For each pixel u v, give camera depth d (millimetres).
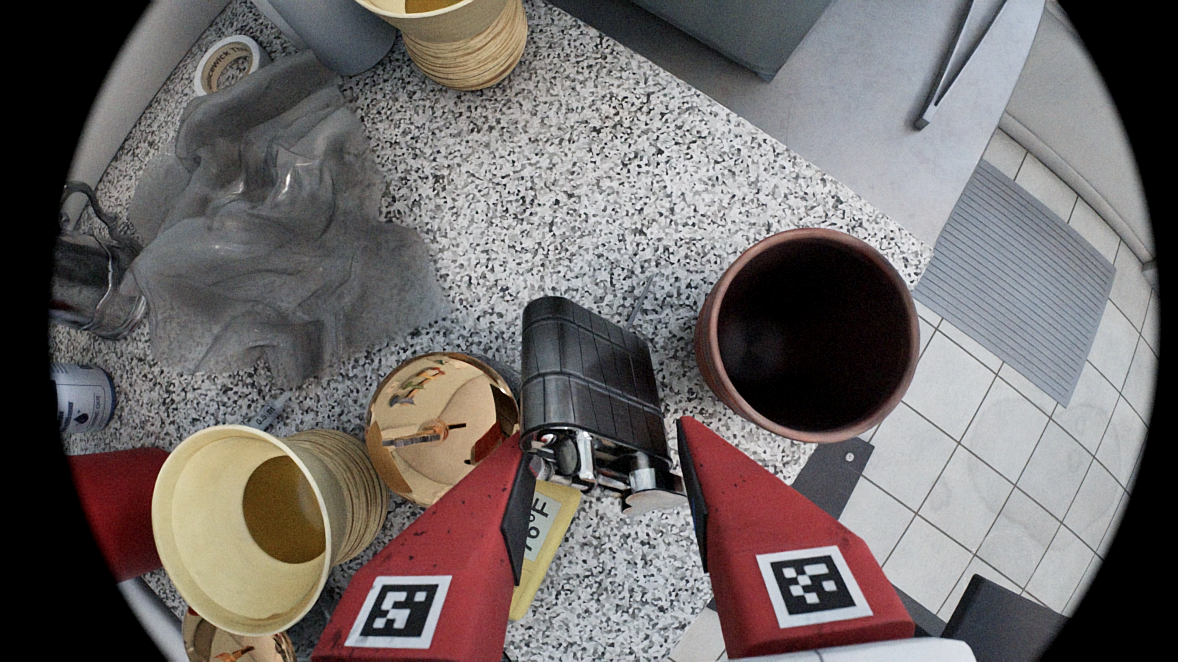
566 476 147
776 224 280
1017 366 1087
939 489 1062
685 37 338
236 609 181
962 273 1113
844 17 338
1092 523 1038
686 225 281
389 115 292
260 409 273
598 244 281
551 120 290
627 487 150
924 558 1045
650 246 280
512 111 291
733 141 286
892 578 1042
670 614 257
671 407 269
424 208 285
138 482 229
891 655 70
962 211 1132
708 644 1034
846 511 1062
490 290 279
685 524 262
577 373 155
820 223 280
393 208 285
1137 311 1098
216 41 303
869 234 279
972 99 330
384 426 202
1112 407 1071
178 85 300
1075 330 1094
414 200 285
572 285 278
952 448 1072
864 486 1067
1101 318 1096
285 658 196
